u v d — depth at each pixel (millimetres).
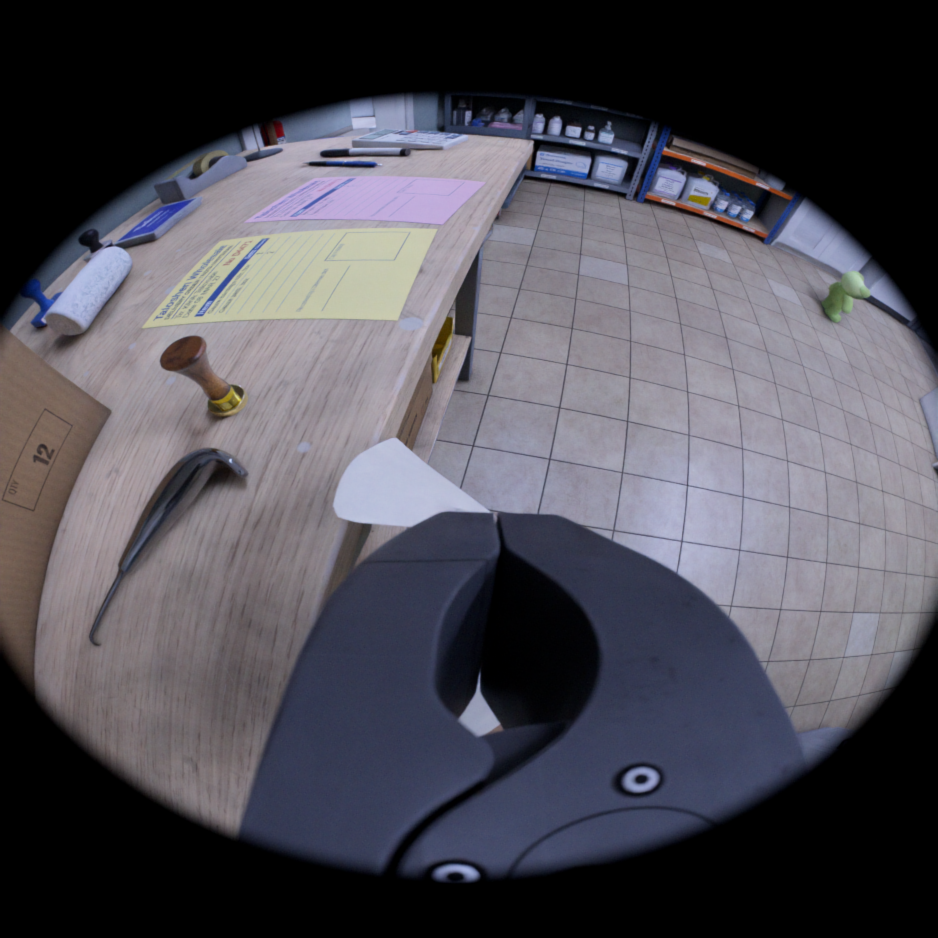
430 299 266
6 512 152
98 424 222
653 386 1277
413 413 809
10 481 153
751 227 1700
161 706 168
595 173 1693
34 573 178
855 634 970
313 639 53
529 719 86
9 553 155
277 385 239
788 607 1020
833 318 1509
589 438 1201
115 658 176
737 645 50
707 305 1454
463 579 70
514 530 95
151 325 263
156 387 240
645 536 1102
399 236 297
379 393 238
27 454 164
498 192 339
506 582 87
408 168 369
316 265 282
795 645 973
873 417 1301
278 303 266
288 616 193
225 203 348
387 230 302
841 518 1127
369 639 54
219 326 259
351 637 54
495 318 1360
